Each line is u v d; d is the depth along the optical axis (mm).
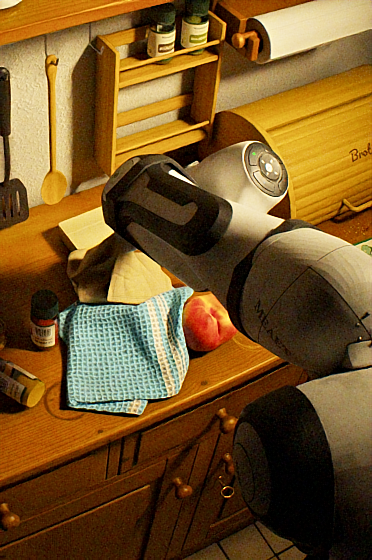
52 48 1240
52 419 1067
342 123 1313
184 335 1113
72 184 1434
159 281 1225
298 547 486
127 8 989
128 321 1133
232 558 1651
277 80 1501
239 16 1261
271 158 866
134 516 1338
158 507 1353
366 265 533
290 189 1243
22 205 1334
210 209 685
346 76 1405
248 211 678
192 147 1510
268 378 1195
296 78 1521
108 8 977
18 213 1406
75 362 1126
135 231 842
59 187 1330
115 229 845
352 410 468
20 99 1273
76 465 1100
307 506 448
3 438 1047
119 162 1356
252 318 602
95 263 1205
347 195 1307
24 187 1314
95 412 1071
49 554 1294
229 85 1452
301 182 1263
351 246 571
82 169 1422
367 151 1305
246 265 624
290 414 475
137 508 1319
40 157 1363
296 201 1265
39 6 979
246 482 483
